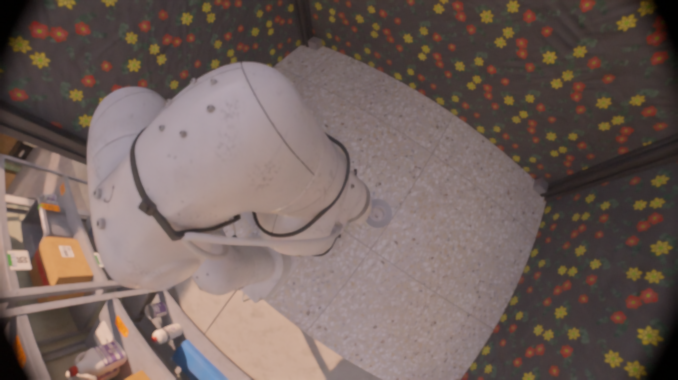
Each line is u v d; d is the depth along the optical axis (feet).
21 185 5.237
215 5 1.175
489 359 1.211
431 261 1.638
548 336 0.896
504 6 0.860
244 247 1.131
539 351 0.882
